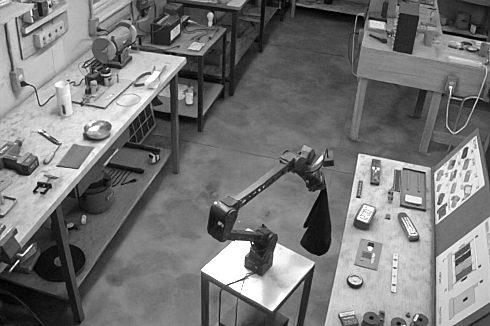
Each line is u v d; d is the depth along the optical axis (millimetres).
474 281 1821
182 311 2982
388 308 1954
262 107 4981
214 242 3467
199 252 3384
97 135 2661
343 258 2169
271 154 4342
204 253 3379
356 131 4528
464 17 6603
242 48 5663
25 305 2754
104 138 2711
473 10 6920
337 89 5381
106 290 3073
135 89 3169
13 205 2229
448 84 3999
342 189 4002
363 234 2295
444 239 2189
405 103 5223
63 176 2428
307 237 2417
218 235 1965
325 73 5683
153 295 3067
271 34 6548
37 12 2836
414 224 2363
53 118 2855
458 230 2131
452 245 2102
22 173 2428
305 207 3807
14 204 2236
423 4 5188
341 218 3724
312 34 6632
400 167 2734
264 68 5699
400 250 2219
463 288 1854
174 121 3796
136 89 3170
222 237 1946
